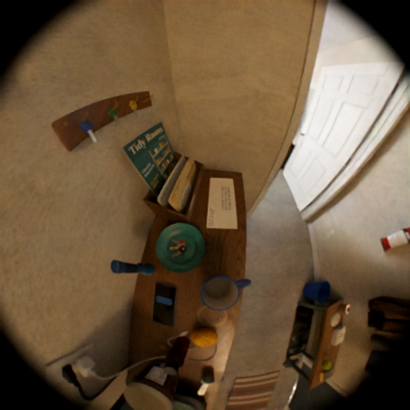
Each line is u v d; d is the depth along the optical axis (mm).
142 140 226
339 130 313
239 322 547
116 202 205
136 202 285
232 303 143
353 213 336
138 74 107
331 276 401
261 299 672
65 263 51
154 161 294
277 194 1415
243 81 239
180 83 276
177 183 320
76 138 62
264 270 857
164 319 161
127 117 166
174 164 415
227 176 477
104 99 75
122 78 79
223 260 279
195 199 397
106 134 129
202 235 308
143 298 201
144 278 242
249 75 205
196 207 389
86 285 78
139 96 154
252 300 684
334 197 615
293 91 190
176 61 168
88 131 73
